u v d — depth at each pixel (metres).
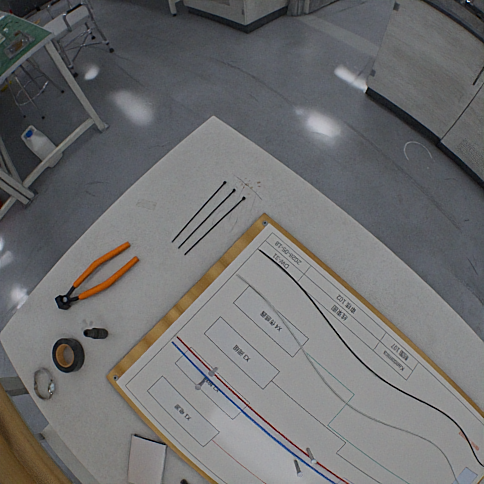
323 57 1.822
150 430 0.385
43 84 2.006
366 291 0.441
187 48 1.944
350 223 0.482
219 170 0.534
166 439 0.367
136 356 0.414
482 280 1.207
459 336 0.396
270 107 1.659
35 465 0.348
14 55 0.923
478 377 0.362
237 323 0.424
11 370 1.199
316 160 1.508
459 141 1.301
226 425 0.372
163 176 0.539
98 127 1.662
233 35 1.972
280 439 0.359
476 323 1.134
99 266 0.485
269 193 0.511
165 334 0.424
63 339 0.424
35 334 0.446
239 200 0.510
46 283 0.480
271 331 0.417
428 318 0.414
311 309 0.424
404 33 1.078
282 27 1.989
